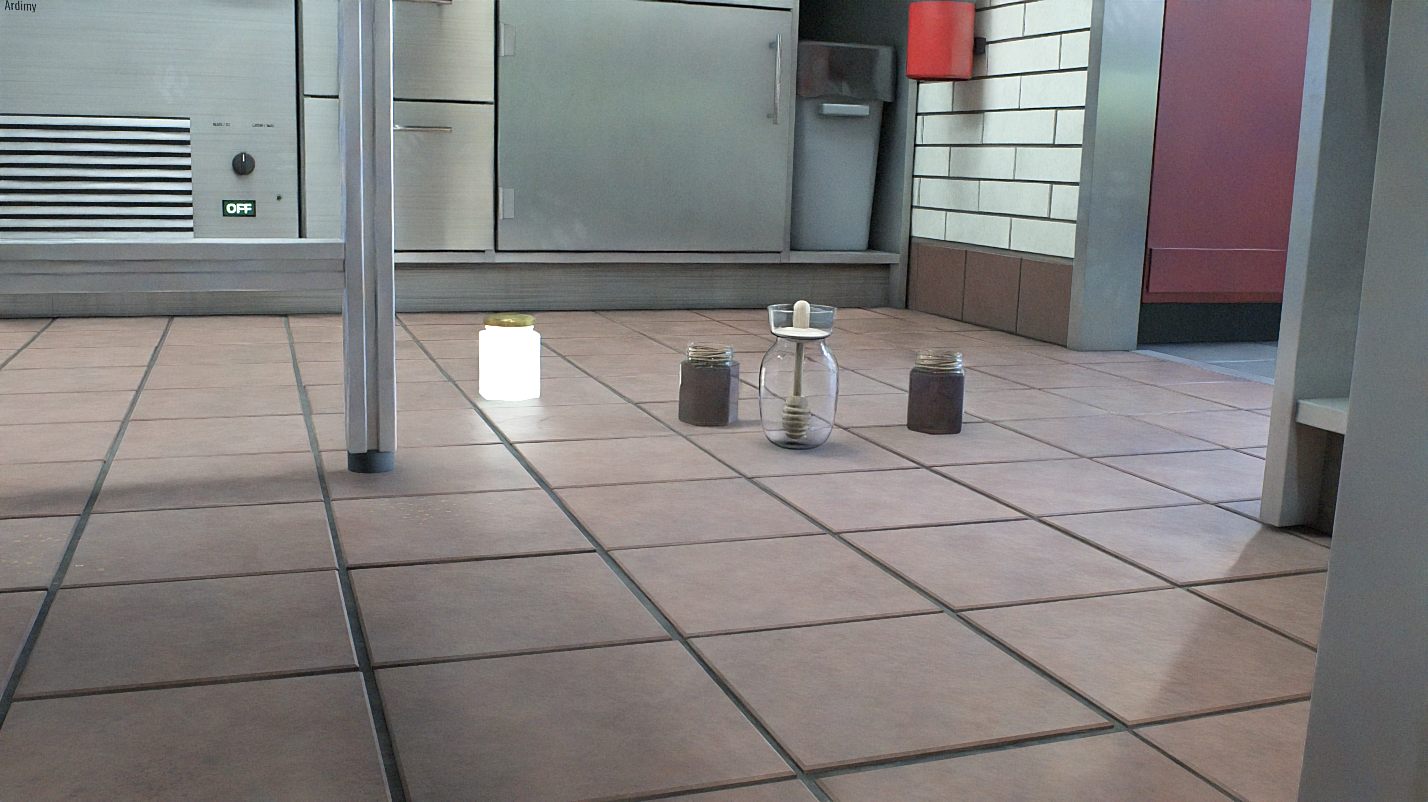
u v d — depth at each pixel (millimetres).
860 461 1359
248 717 699
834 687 767
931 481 1283
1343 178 1079
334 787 625
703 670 787
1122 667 810
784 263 2760
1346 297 1104
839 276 2809
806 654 818
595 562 994
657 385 1778
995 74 2464
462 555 997
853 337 2338
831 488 1243
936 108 2680
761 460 1351
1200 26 2241
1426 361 123
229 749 660
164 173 2263
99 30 2190
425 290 2516
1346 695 134
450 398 1639
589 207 2528
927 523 1130
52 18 2162
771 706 737
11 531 1019
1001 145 2460
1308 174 1076
